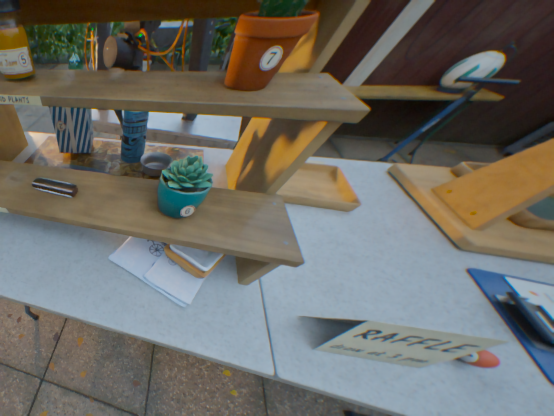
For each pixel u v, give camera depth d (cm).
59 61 464.9
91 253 46.3
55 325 107.3
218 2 38.0
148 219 35.2
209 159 66.6
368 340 28.3
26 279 43.2
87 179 43.3
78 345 100.5
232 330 34.9
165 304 38.3
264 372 31.1
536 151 36.5
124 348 98.8
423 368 30.3
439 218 45.2
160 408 84.4
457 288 37.1
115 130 89.5
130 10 41.9
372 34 161.2
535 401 27.4
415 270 39.6
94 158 70.3
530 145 165.1
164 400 85.9
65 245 48.2
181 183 29.2
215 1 38.0
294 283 39.4
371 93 155.2
